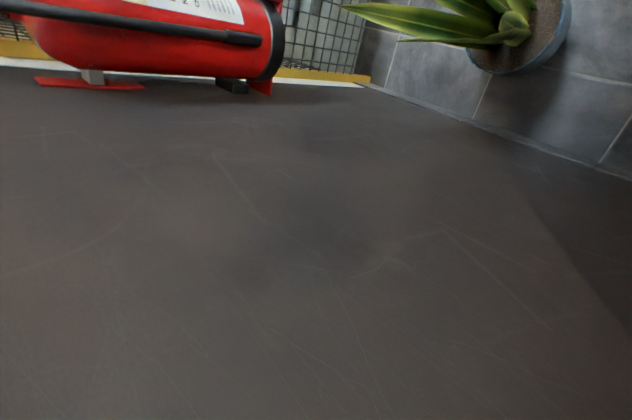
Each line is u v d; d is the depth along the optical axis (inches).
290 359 6.96
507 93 37.05
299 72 38.86
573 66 32.67
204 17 20.69
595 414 7.37
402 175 18.09
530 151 31.43
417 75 43.67
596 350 9.18
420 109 39.06
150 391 5.82
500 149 29.33
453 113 40.34
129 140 14.68
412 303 9.28
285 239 10.66
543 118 35.30
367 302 8.94
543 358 8.49
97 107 17.40
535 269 12.33
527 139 35.54
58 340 6.27
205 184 12.67
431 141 26.34
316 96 32.42
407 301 9.30
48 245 8.29
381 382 6.93
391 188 16.17
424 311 9.09
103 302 7.19
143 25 17.76
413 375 7.24
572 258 13.76
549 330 9.49
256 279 8.81
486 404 6.99
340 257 10.44
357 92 40.07
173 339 6.78
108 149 13.50
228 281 8.53
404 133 26.72
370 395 6.62
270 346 7.13
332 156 18.35
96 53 17.97
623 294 12.10
